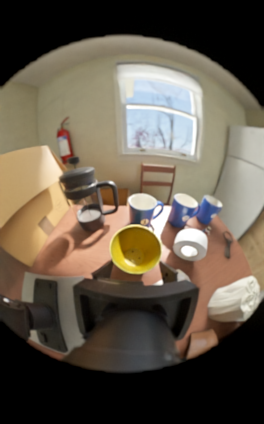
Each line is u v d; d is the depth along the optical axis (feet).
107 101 1.390
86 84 0.808
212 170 2.298
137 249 0.623
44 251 0.548
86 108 1.498
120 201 3.129
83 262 0.534
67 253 0.582
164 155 2.305
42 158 0.543
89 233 0.788
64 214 1.043
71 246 0.648
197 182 2.777
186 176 2.715
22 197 0.346
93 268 0.501
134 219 0.705
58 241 0.676
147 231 0.553
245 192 1.005
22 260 0.299
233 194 1.632
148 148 2.397
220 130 1.138
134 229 0.592
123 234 0.584
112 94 1.216
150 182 2.466
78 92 1.000
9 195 0.240
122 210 1.089
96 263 0.537
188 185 2.930
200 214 0.777
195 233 0.426
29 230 0.468
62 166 0.989
